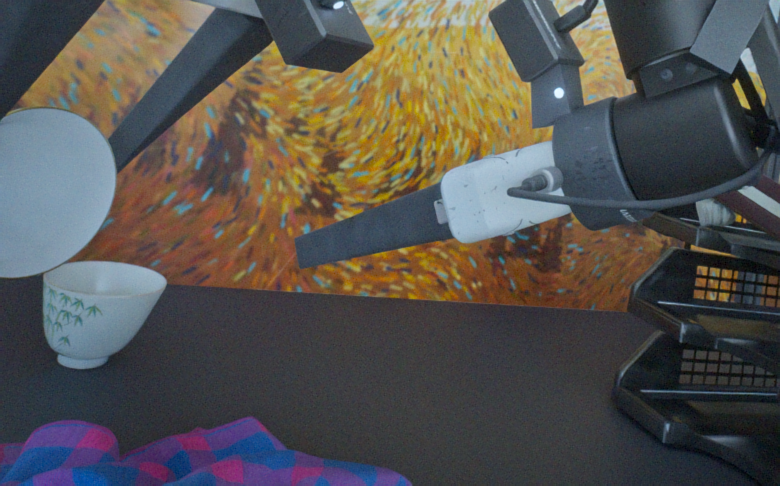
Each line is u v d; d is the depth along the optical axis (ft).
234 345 1.873
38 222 1.223
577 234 3.092
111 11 2.174
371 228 1.155
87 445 1.181
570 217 3.075
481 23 2.872
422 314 2.505
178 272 2.248
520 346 2.396
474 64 2.848
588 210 1.026
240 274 2.347
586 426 1.864
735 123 0.967
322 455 1.431
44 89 2.076
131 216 2.184
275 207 2.414
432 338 2.278
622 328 2.923
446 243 2.753
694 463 1.787
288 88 2.452
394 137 2.654
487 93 2.875
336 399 1.694
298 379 1.756
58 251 1.166
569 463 1.636
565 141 1.046
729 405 2.147
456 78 2.802
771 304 9.797
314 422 1.558
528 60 1.106
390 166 2.641
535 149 1.024
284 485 1.141
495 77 2.898
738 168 0.953
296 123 2.462
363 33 1.045
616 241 3.207
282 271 2.419
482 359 2.189
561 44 1.144
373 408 1.690
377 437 1.555
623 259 3.225
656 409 1.910
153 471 1.133
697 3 1.018
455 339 2.318
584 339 2.646
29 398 1.397
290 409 1.593
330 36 0.945
